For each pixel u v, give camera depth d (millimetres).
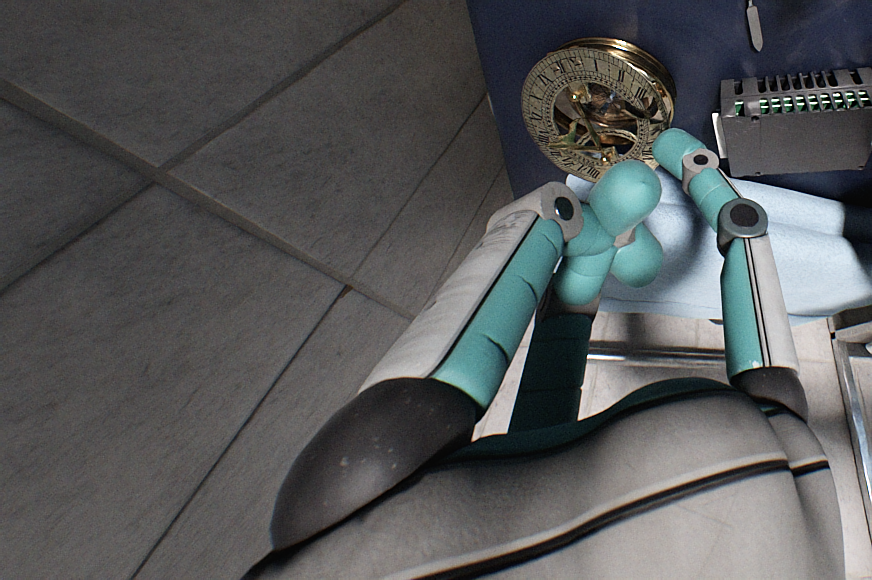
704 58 219
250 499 253
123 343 161
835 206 345
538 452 58
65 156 131
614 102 237
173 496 200
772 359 97
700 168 166
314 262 260
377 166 300
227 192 189
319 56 224
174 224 169
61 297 139
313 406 294
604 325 677
